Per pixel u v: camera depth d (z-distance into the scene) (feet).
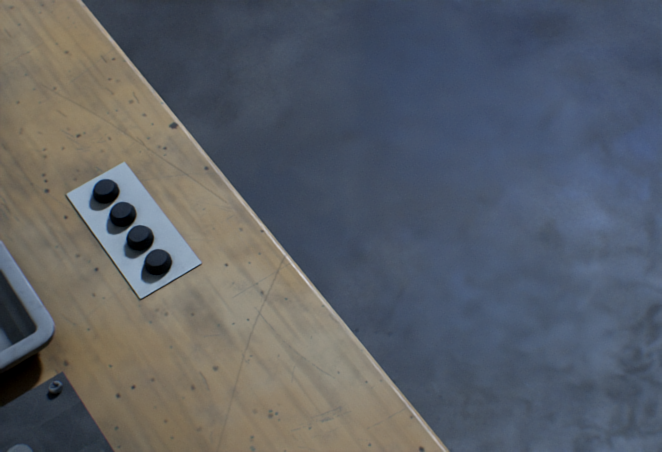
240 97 6.183
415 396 5.230
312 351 1.911
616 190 5.685
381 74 6.178
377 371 1.882
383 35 6.313
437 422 5.158
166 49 6.399
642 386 5.159
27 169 2.151
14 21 2.342
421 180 5.815
